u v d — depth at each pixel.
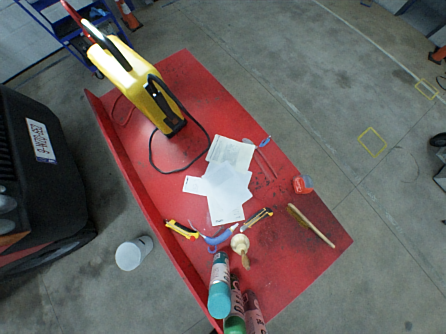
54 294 1.156
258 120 1.544
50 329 1.086
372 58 1.779
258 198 0.476
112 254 1.243
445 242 1.207
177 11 2.056
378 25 1.959
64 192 0.770
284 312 1.116
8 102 0.732
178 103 0.270
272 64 1.743
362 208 1.307
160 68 0.618
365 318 1.082
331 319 1.091
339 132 1.504
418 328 1.045
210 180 0.490
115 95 0.588
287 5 2.065
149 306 1.139
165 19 2.011
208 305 0.238
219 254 0.413
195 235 0.427
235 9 2.043
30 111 0.842
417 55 1.805
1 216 0.497
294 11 2.025
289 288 0.409
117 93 0.590
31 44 1.672
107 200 1.363
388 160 1.420
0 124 0.653
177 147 0.522
